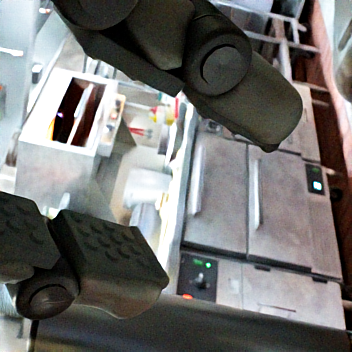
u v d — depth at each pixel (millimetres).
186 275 2879
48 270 128
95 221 147
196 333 363
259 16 5751
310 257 3101
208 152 3611
